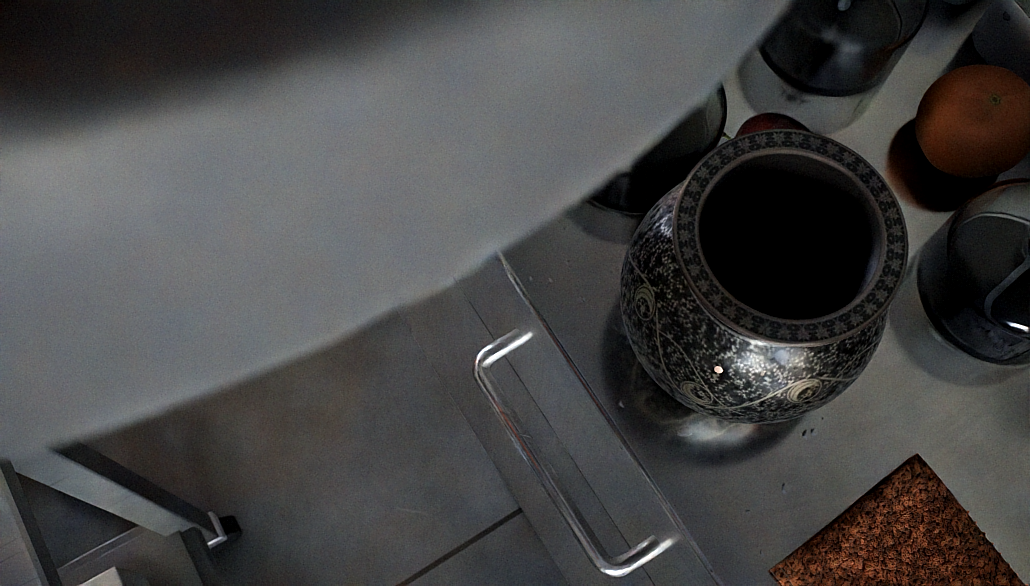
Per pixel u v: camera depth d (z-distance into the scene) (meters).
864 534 0.556
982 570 0.553
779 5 0.106
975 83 0.595
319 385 1.498
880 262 0.470
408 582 1.414
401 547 1.428
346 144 0.073
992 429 0.585
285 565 1.420
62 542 1.429
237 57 0.066
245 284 0.078
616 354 0.598
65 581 1.200
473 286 0.795
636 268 0.526
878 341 0.519
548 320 0.605
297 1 0.069
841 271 0.580
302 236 0.077
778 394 0.503
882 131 0.643
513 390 0.886
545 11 0.075
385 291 0.096
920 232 0.622
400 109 0.073
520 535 1.433
